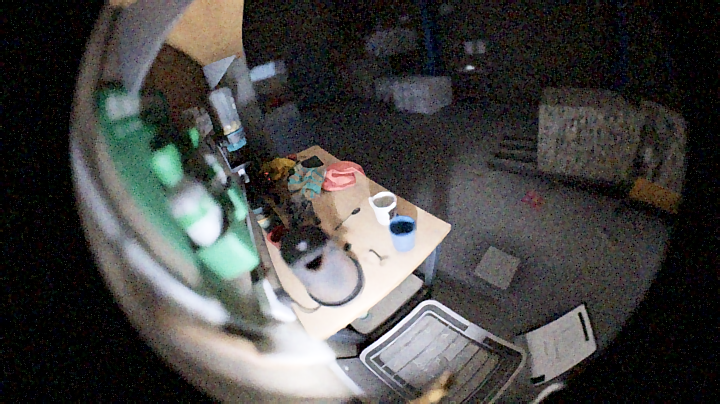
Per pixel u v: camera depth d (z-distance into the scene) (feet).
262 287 0.817
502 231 4.059
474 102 14.700
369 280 1.357
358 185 2.696
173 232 0.391
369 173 7.963
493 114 11.649
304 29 19.995
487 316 2.198
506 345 0.754
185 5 0.357
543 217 3.874
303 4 18.574
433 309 1.598
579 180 3.645
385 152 9.410
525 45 9.687
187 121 0.989
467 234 4.353
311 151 4.056
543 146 4.480
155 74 0.544
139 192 0.267
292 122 18.558
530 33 8.908
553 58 8.382
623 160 2.081
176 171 0.450
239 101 5.062
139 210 0.241
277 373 0.260
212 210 0.575
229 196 0.917
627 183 1.967
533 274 2.592
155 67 0.539
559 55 7.895
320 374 0.451
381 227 1.928
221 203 0.880
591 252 2.056
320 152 3.930
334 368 0.592
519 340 1.280
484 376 0.633
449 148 8.674
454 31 13.663
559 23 6.728
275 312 0.685
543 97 4.748
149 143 0.420
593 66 5.970
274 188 2.904
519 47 10.141
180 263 0.337
